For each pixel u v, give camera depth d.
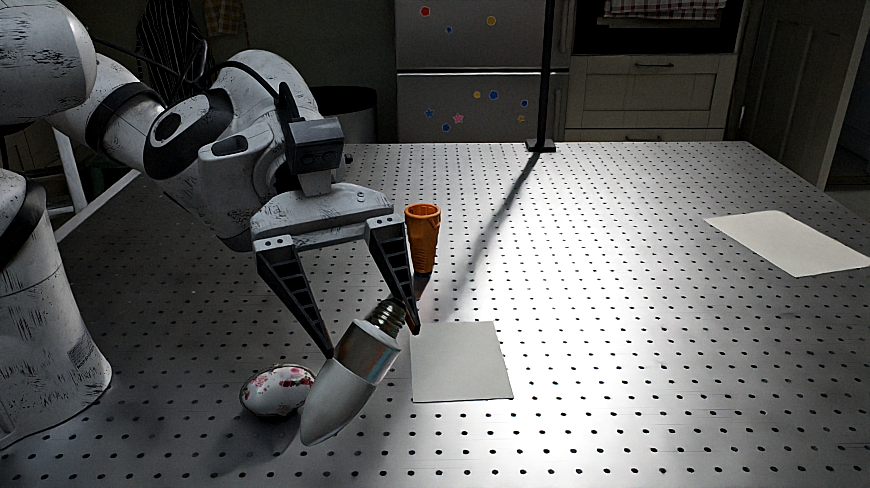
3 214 0.560
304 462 0.589
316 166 0.536
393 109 3.121
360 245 0.994
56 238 1.028
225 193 0.584
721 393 0.674
